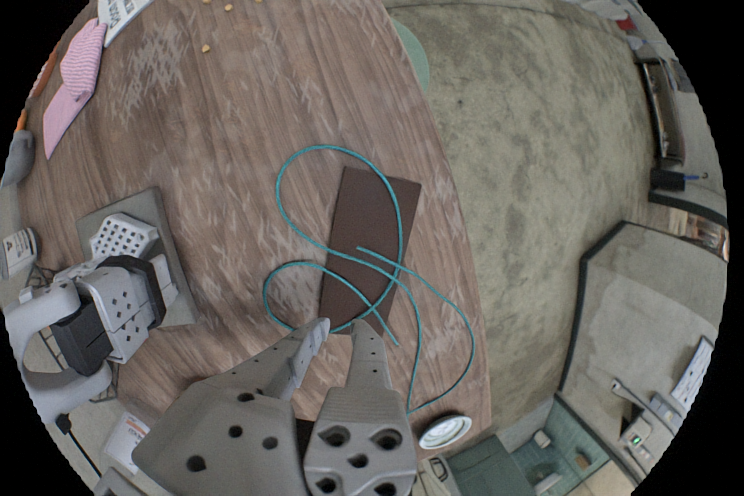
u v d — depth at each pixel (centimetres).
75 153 12.8
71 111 10.7
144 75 13.0
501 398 155.0
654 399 54.6
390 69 17.4
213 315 20.7
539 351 146.2
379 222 20.3
